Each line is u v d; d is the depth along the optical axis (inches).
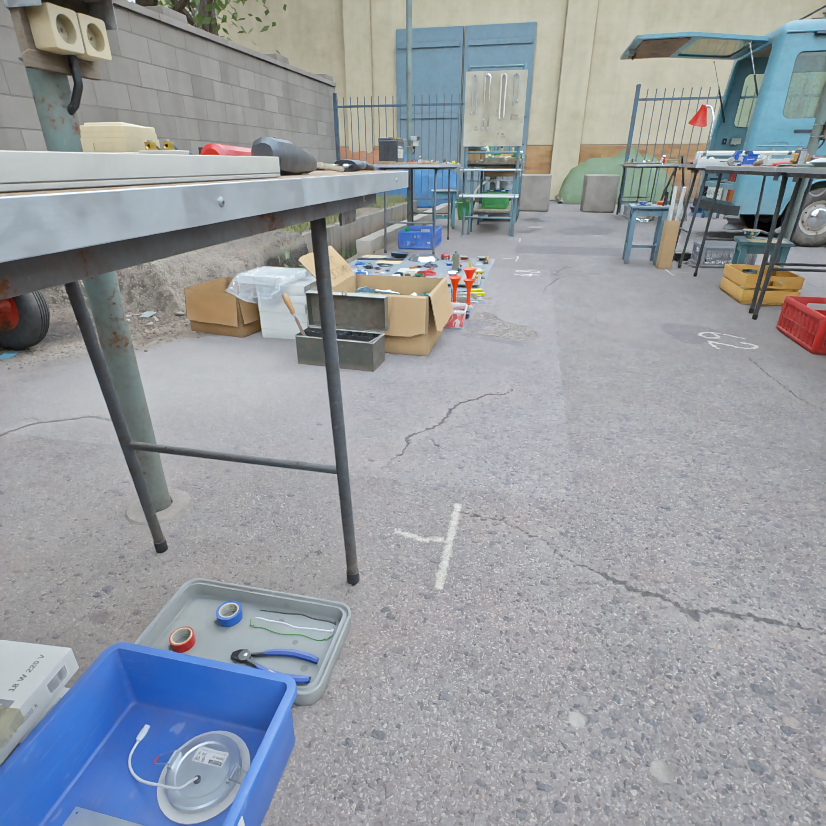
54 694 28.58
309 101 316.16
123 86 175.62
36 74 34.00
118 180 9.57
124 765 28.49
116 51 171.43
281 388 76.58
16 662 28.76
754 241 131.98
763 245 130.61
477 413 68.85
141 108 184.40
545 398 73.20
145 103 186.04
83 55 34.18
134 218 9.63
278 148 16.95
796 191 97.11
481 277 149.15
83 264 10.27
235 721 30.44
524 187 350.10
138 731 30.20
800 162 108.16
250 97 252.22
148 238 11.95
